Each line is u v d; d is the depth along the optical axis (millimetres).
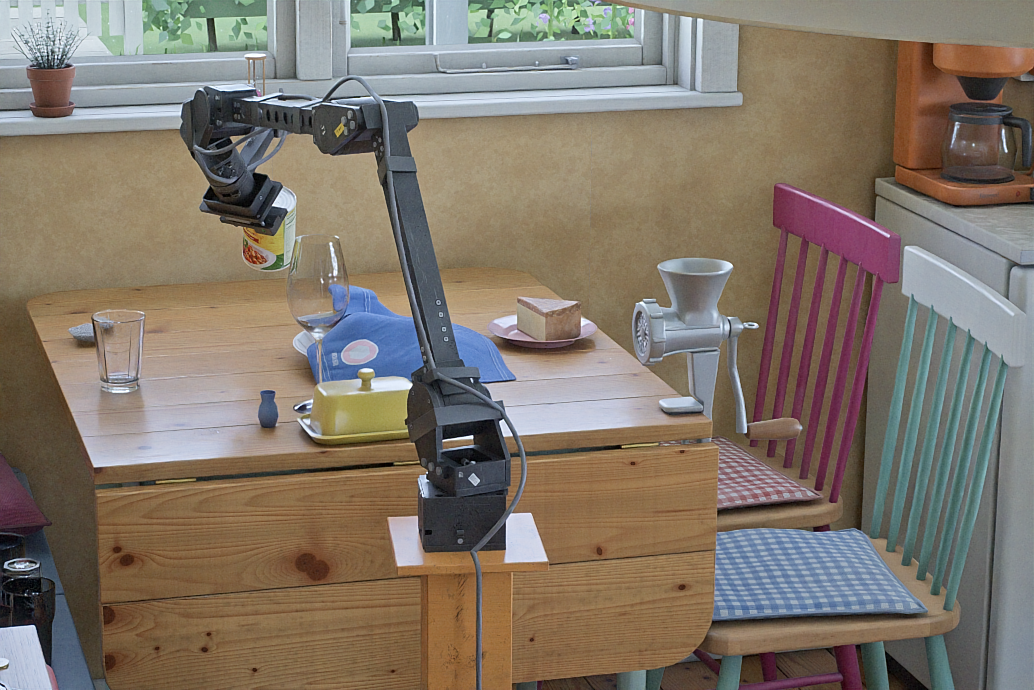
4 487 3748
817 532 3786
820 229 4086
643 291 4364
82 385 3523
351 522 3255
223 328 3824
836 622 3492
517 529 3111
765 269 4415
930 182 4210
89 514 4201
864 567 3630
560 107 4207
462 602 3044
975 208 4152
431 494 3026
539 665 3375
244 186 3622
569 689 4428
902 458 3742
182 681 3247
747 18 513
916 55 4236
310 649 3283
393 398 3288
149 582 3202
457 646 3058
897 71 4300
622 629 3395
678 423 3373
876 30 497
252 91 3515
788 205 4180
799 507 3959
